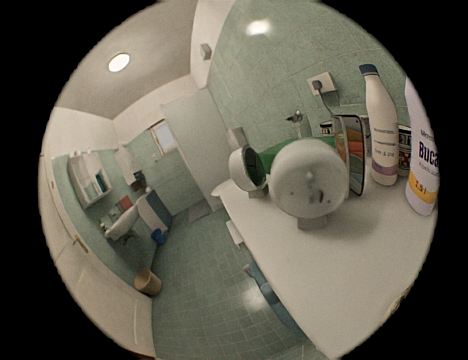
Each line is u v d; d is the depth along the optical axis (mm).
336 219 162
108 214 939
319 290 88
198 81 1718
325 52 184
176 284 953
